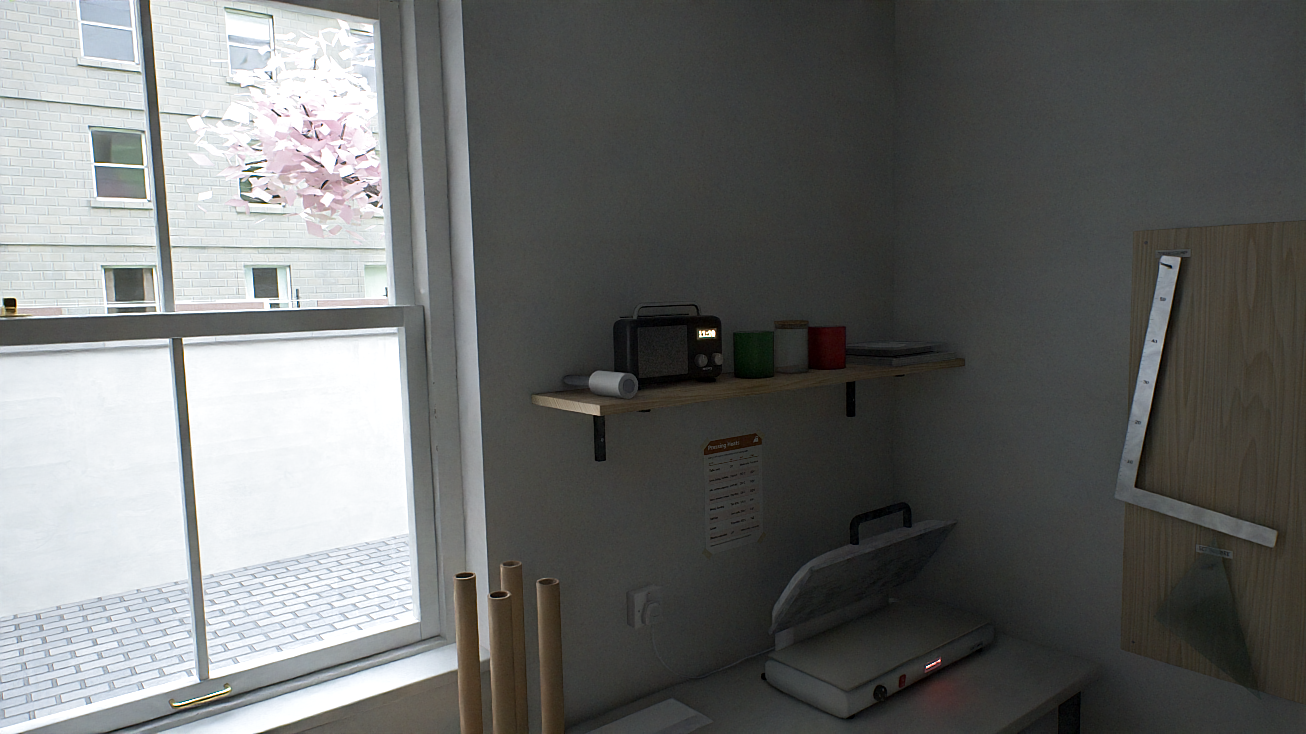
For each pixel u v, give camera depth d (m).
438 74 1.774
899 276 2.614
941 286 2.505
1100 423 2.184
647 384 1.975
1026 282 2.304
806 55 2.322
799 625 2.196
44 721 1.451
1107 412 2.168
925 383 2.574
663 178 2.038
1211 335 1.958
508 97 1.768
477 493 1.814
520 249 1.808
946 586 2.576
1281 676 1.907
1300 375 1.834
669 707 2.025
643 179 2.001
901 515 2.681
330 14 1.714
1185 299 1.993
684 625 2.172
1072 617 2.283
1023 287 2.312
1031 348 2.309
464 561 1.882
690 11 2.058
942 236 2.489
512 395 1.818
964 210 2.428
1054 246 2.238
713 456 2.197
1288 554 1.878
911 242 2.571
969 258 2.428
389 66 1.778
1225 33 1.904
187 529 1.558
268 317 1.618
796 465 2.403
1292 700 1.895
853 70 2.449
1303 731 1.899
